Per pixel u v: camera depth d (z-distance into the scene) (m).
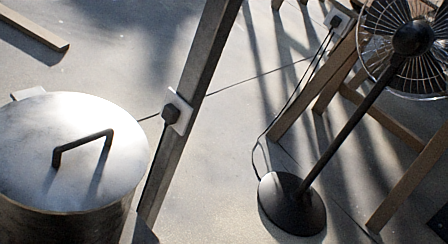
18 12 2.023
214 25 0.770
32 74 1.732
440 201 2.112
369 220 1.761
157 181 1.056
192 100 0.882
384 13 1.283
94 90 1.796
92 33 2.117
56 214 0.624
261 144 1.934
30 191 0.608
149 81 1.987
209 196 1.579
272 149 1.935
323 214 1.707
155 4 2.611
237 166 1.762
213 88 2.139
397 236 1.795
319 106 2.269
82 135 0.712
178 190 1.547
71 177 0.646
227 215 1.542
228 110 2.042
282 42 2.872
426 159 1.629
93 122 0.749
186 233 1.417
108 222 0.711
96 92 1.791
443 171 2.347
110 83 1.871
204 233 1.444
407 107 2.812
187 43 2.389
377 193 1.973
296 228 1.591
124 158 0.716
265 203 1.629
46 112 0.728
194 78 0.849
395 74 1.275
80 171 0.660
